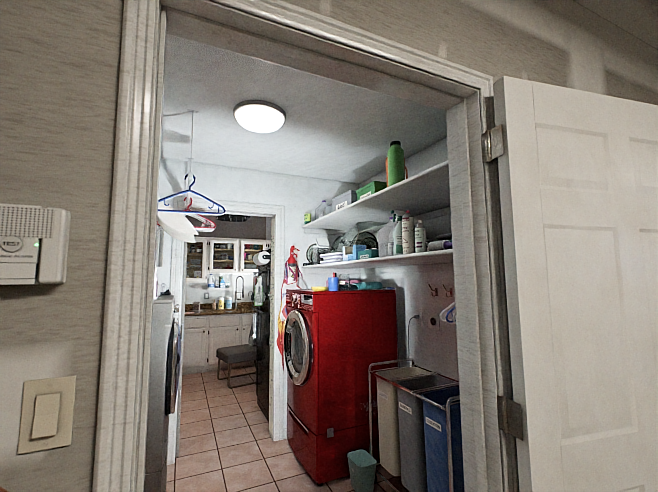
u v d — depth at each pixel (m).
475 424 1.023
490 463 0.982
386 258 1.825
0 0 0.571
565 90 1.055
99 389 0.565
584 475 0.917
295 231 3.130
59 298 0.564
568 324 0.960
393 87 1.053
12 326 0.535
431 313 2.413
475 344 1.034
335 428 2.286
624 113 1.121
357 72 0.958
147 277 0.666
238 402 3.751
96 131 0.612
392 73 0.981
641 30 1.559
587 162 1.051
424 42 0.994
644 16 1.475
